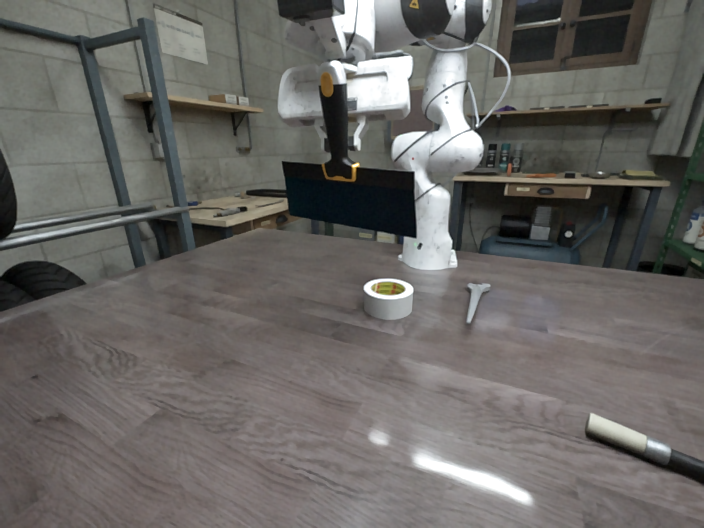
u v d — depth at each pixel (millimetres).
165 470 371
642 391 481
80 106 1381
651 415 438
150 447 400
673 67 2072
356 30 442
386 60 448
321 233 3414
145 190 1680
